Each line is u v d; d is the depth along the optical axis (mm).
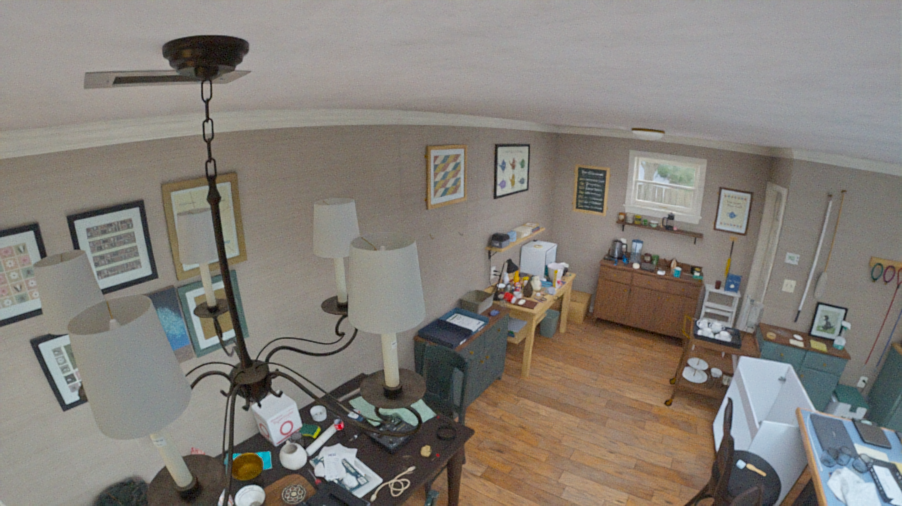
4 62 266
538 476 2365
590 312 4905
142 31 306
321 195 1951
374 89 1138
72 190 944
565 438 2726
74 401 985
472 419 3004
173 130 1222
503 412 3083
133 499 1066
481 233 3433
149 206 1210
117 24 268
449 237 3024
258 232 1674
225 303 784
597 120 2556
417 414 546
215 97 927
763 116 940
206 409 1524
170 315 1313
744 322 3424
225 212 1500
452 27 457
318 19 389
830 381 2176
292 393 1979
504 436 2794
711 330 2723
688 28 345
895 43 215
